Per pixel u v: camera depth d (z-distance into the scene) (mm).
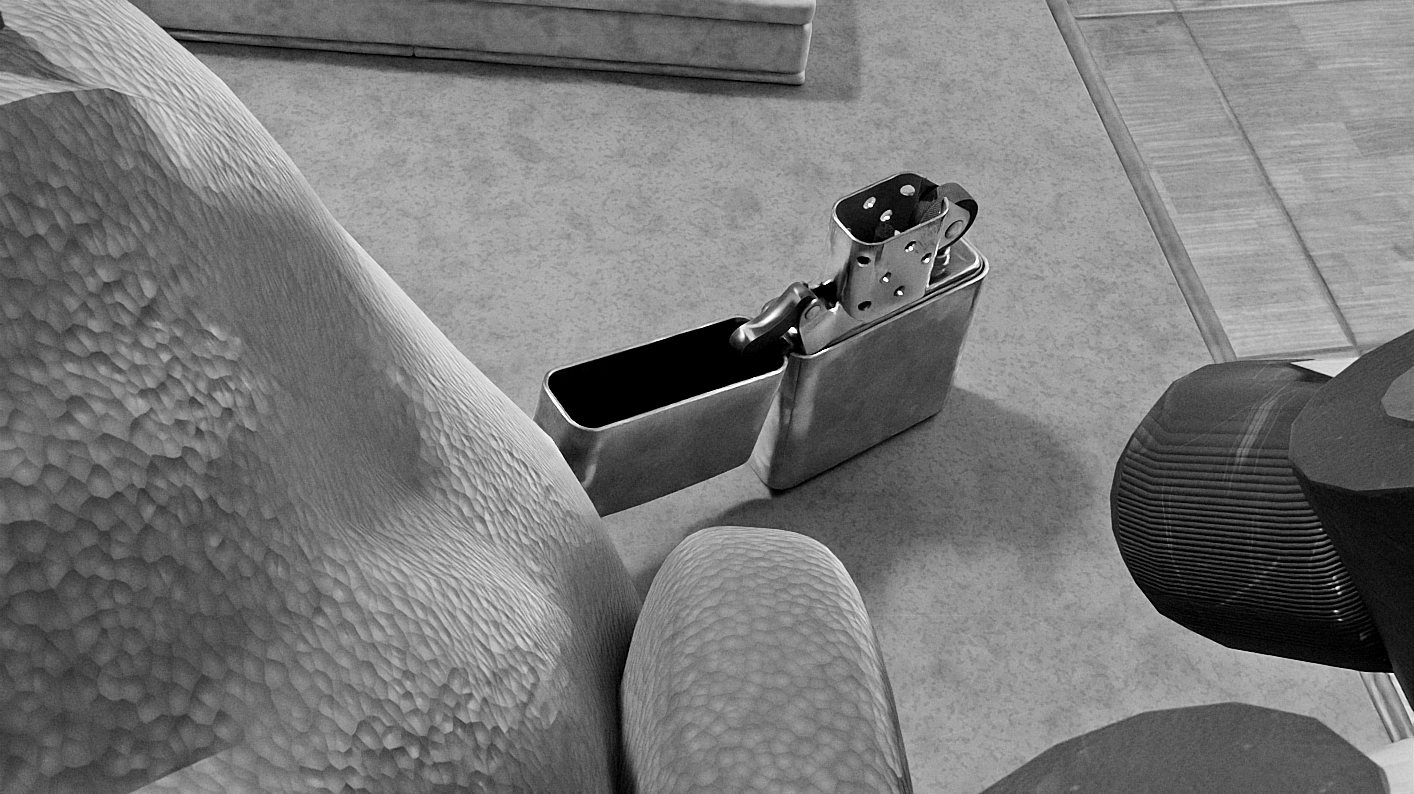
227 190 120
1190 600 136
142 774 87
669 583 149
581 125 326
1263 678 261
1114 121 338
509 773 110
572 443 230
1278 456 126
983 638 262
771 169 322
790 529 272
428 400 144
